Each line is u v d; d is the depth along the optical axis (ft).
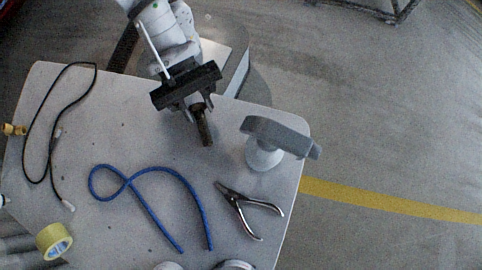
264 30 4.643
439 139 4.193
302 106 4.342
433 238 3.797
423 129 4.239
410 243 3.813
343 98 4.366
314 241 3.906
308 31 4.638
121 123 1.814
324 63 4.499
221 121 1.806
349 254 3.837
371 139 4.217
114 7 4.888
